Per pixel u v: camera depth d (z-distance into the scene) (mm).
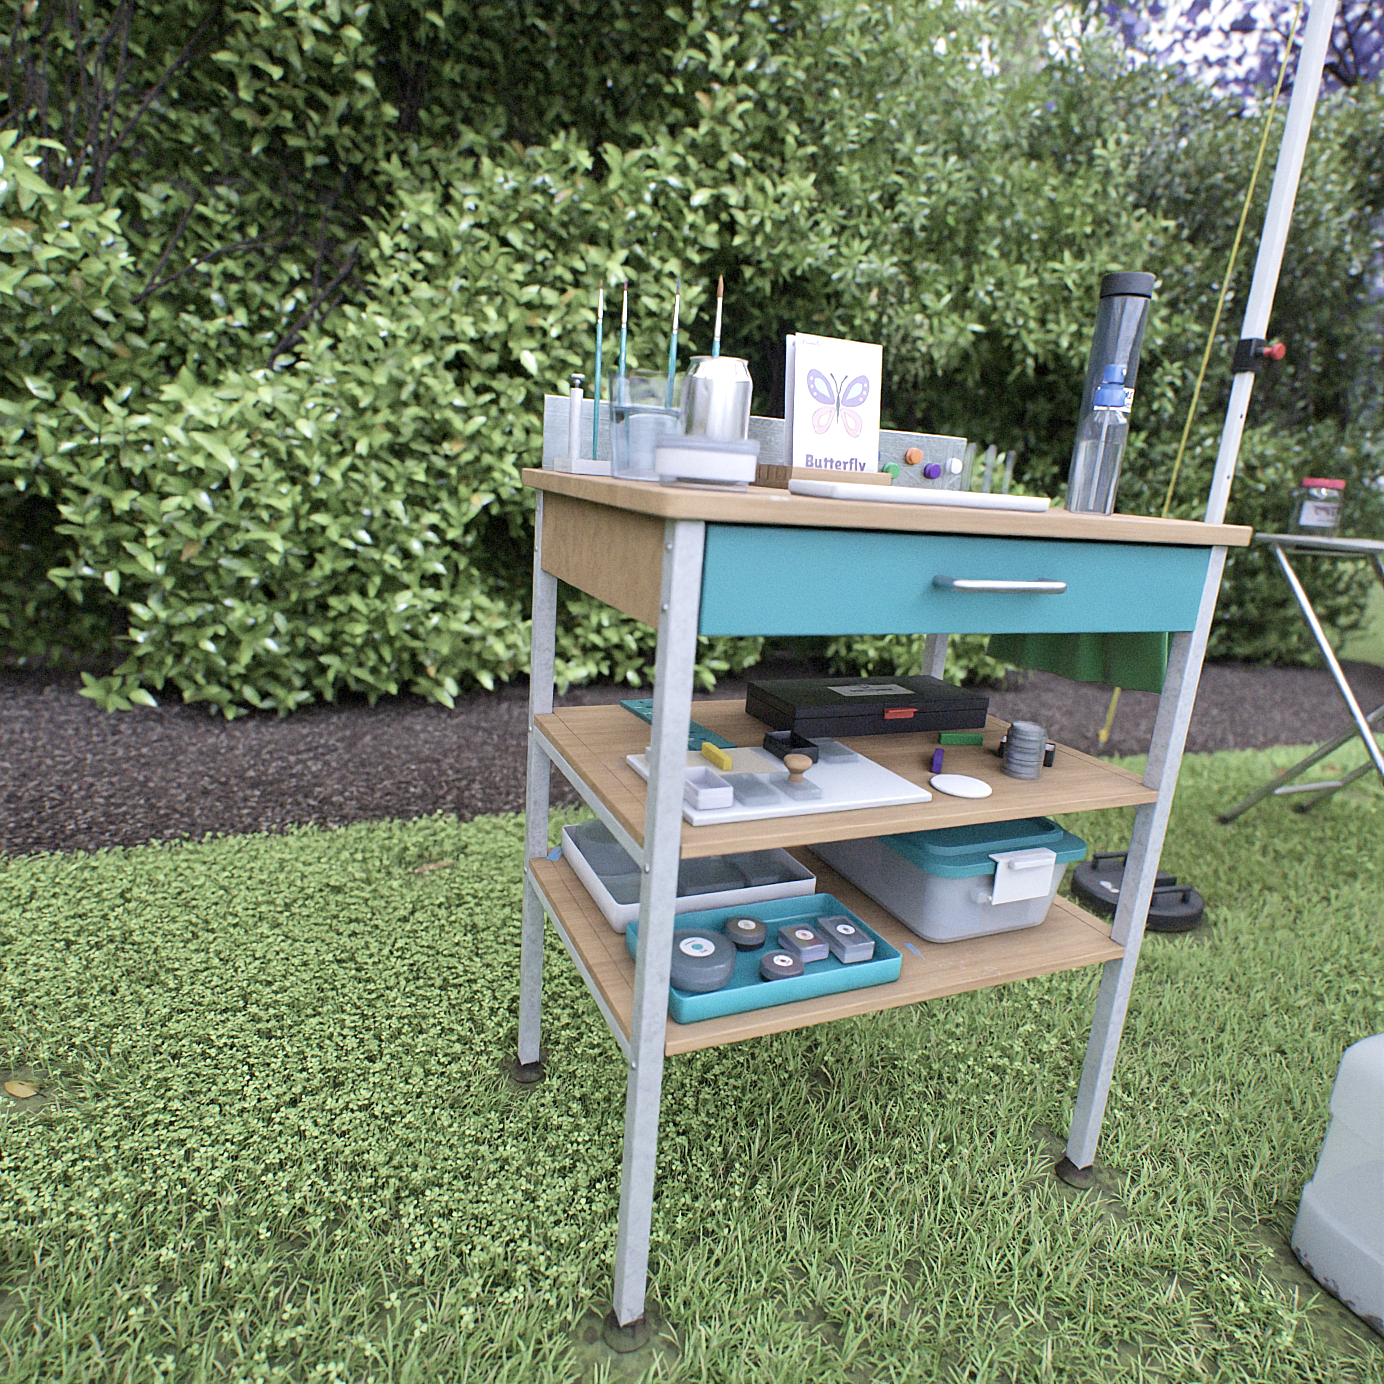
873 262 2653
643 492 631
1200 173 3573
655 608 663
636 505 645
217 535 2220
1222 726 3143
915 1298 858
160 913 1375
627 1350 783
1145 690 974
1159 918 1614
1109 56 2920
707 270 2944
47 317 2037
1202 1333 845
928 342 2812
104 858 1584
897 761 930
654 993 710
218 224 2535
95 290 2168
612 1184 965
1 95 2251
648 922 692
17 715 2290
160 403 2242
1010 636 1154
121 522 2199
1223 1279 905
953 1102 1134
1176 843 2043
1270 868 1926
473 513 2499
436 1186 944
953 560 719
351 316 2543
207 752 2142
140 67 2389
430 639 2479
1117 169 2925
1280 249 1441
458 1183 915
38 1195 896
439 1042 1130
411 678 2772
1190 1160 1065
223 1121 987
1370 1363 821
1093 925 984
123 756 2069
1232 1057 1253
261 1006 1196
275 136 2570
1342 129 3484
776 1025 771
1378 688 4058
